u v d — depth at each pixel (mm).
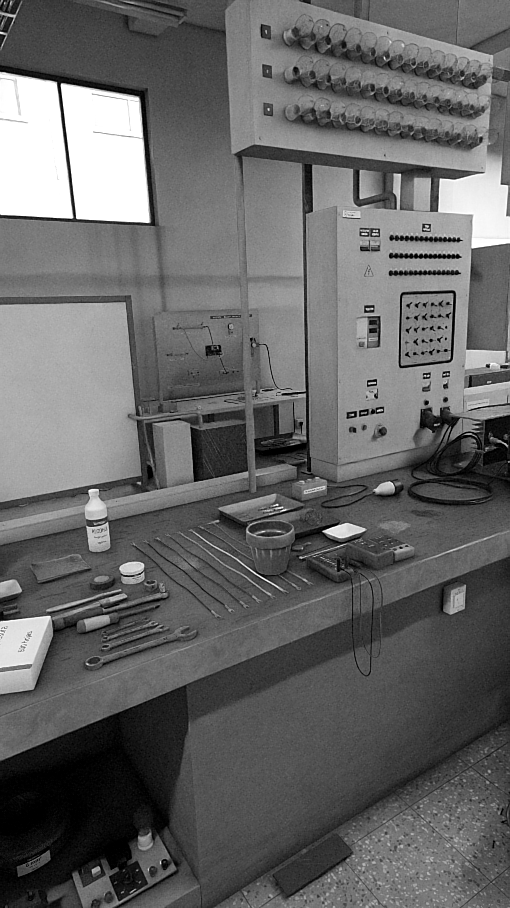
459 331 2771
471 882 1678
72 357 2258
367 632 1769
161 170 4806
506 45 5123
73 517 2108
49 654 1335
